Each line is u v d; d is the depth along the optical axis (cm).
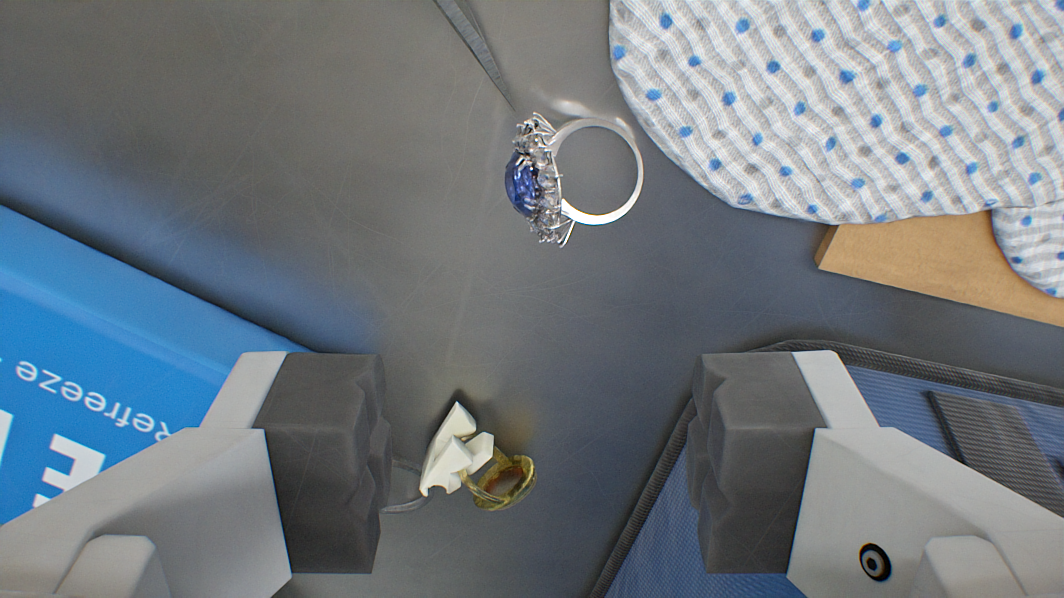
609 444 22.8
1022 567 6.0
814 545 8.3
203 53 16.5
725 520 8.5
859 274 19.1
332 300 20.1
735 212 18.7
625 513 24.5
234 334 19.5
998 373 21.5
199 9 16.0
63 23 16.0
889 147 16.8
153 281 19.2
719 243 19.2
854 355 20.5
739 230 19.0
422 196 18.5
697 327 20.6
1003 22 15.0
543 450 23.0
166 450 7.7
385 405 22.0
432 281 19.8
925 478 7.1
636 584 23.5
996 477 18.1
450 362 21.2
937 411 19.7
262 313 20.3
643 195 18.5
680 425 21.9
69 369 18.5
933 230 18.4
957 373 20.9
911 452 7.5
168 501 7.2
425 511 24.4
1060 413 21.2
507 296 20.0
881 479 7.3
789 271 19.6
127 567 6.2
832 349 20.4
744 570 8.8
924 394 20.3
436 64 16.7
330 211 18.7
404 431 22.6
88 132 17.5
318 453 8.2
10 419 19.4
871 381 20.2
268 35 16.3
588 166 18.1
